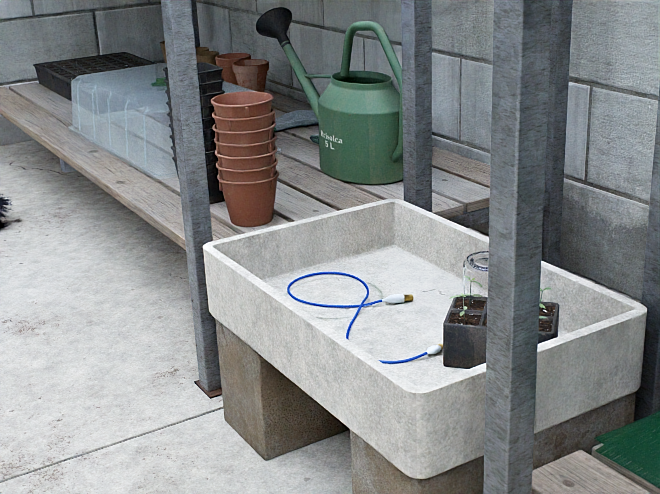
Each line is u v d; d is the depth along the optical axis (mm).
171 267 2141
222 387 1503
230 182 1680
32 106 2719
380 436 1075
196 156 1471
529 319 878
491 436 933
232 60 2756
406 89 1524
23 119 2575
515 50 782
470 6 2114
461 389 1026
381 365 1057
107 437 1501
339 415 1152
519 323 873
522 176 821
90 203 2588
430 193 1585
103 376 1685
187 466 1418
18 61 3146
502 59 798
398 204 1565
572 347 1101
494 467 940
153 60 3385
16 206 2590
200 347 1591
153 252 2231
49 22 3162
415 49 1484
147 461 1434
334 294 1433
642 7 1714
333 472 1389
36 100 2792
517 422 912
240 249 1450
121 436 1502
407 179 1578
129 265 2163
